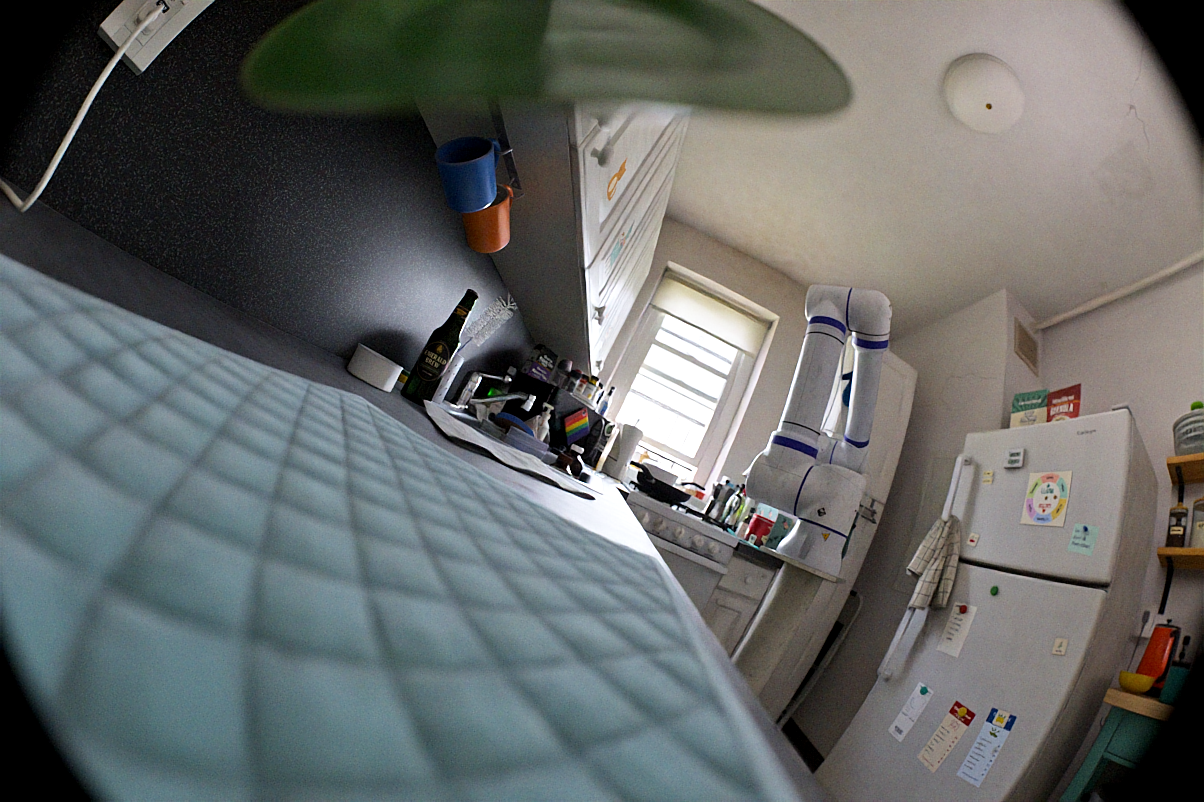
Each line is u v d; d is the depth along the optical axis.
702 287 2.440
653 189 1.092
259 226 0.335
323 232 0.450
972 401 1.315
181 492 0.054
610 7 0.101
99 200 0.108
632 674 0.098
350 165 0.428
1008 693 0.401
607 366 2.204
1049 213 0.730
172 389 0.086
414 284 0.748
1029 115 0.515
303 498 0.100
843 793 0.643
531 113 0.427
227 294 0.331
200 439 0.079
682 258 2.333
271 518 0.077
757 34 0.092
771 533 1.513
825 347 1.027
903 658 0.843
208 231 0.264
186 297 0.219
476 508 0.212
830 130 1.198
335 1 0.070
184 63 0.119
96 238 0.117
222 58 0.156
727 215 2.088
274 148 0.294
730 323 2.403
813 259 2.030
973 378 1.349
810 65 0.081
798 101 0.063
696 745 0.068
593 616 0.134
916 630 0.864
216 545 0.052
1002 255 1.090
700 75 0.062
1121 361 0.609
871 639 1.287
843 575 1.430
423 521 0.148
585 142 0.476
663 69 0.080
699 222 2.282
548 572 0.167
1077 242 0.689
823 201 1.590
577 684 0.083
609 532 0.375
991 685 0.469
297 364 0.310
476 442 0.527
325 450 0.153
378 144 0.454
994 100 0.550
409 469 0.211
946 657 0.681
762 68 0.073
